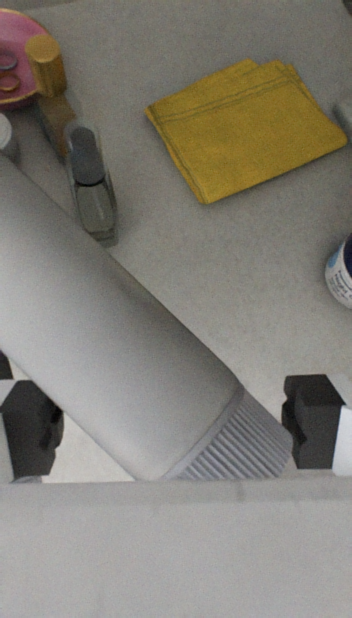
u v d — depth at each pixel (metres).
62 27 0.412
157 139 0.385
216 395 0.092
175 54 0.415
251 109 0.393
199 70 0.412
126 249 0.352
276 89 0.402
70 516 0.055
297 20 0.442
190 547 0.051
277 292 0.353
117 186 0.368
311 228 0.373
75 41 0.409
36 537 0.052
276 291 0.353
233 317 0.343
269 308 0.348
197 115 0.386
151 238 0.357
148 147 0.382
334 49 0.435
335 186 0.388
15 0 0.432
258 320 0.344
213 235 0.363
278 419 0.323
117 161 0.375
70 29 0.412
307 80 0.420
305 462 0.101
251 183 0.368
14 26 0.391
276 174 0.375
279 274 0.358
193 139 0.377
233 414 0.093
